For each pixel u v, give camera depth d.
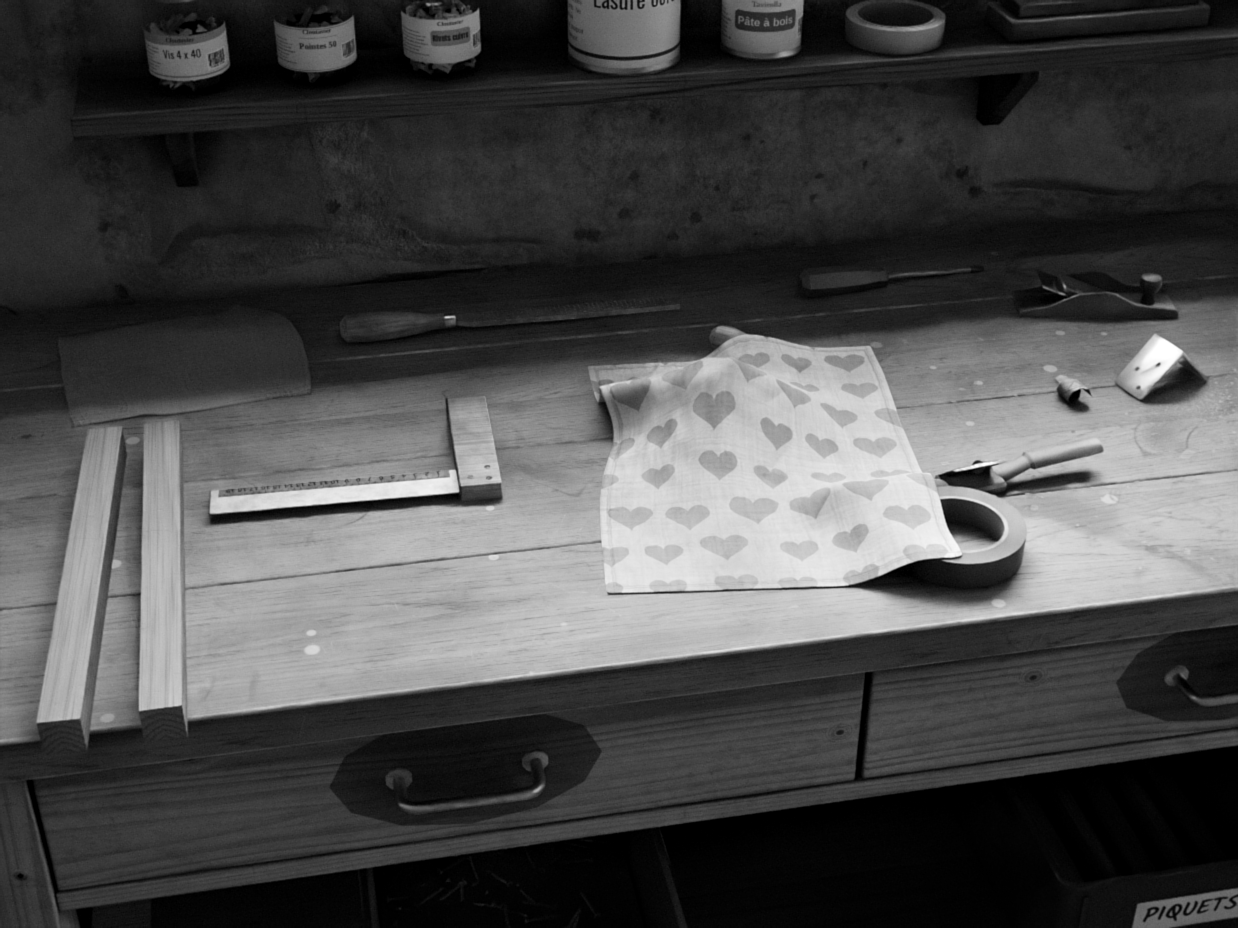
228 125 1.651
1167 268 1.917
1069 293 1.814
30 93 1.729
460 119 1.829
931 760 1.515
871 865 2.072
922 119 1.933
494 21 1.781
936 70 1.762
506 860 2.050
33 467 1.580
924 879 2.053
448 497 1.540
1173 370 1.729
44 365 1.735
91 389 1.694
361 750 1.385
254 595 1.420
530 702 1.348
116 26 1.711
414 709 1.330
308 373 1.721
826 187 1.954
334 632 1.380
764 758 1.475
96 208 1.804
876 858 2.082
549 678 1.340
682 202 1.930
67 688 1.276
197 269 1.861
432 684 1.327
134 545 1.478
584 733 1.421
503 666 1.345
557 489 1.550
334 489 1.534
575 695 1.354
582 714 1.410
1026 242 1.971
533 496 1.541
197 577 1.440
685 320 1.815
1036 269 1.915
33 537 1.488
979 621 1.395
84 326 1.803
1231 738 1.573
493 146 1.852
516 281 1.890
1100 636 1.428
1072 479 1.564
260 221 1.846
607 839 2.077
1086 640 1.428
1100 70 1.943
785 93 1.885
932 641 1.396
